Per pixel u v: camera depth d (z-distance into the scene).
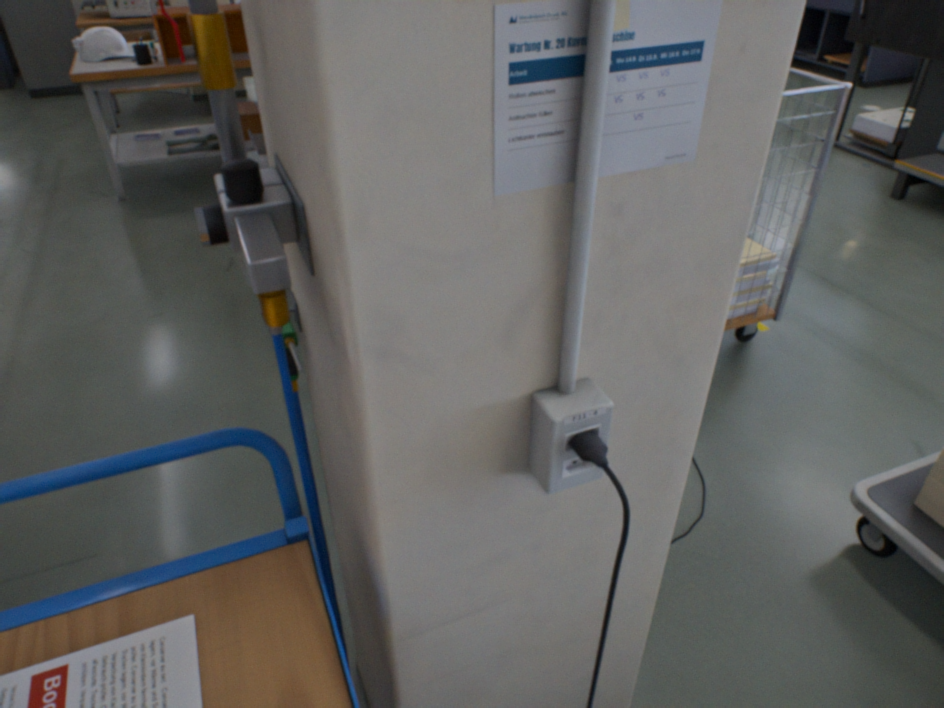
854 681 1.671
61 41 5.884
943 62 4.077
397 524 0.771
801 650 1.737
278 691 0.728
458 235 0.599
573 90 0.566
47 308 3.109
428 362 0.662
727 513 2.111
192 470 2.262
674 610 1.832
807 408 2.527
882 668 1.698
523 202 0.606
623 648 1.159
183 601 0.818
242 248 0.657
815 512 2.114
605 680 1.200
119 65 3.831
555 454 0.727
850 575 1.924
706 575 1.924
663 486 0.939
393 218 0.566
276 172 0.789
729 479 2.230
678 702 1.628
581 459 0.706
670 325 0.768
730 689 1.654
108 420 2.470
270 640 0.776
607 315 0.722
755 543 2.016
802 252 3.574
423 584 0.849
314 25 0.468
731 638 1.765
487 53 0.522
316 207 0.612
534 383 0.734
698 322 0.784
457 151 0.556
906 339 2.903
